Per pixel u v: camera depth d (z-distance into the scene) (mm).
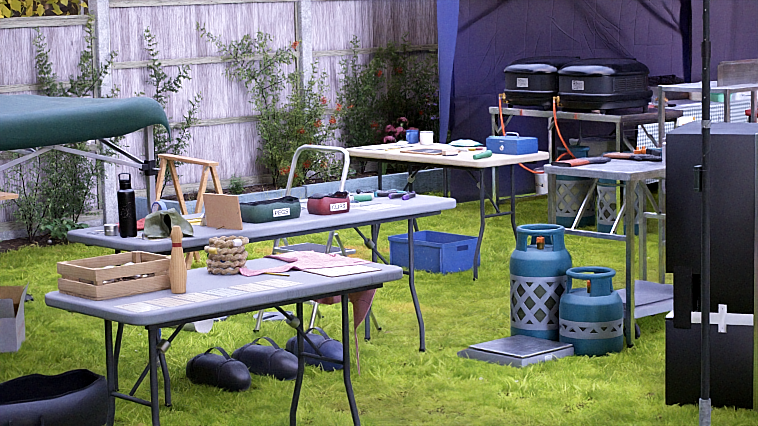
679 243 7119
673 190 7098
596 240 11707
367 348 8440
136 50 13000
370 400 7489
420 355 8219
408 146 10892
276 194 13217
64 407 6941
